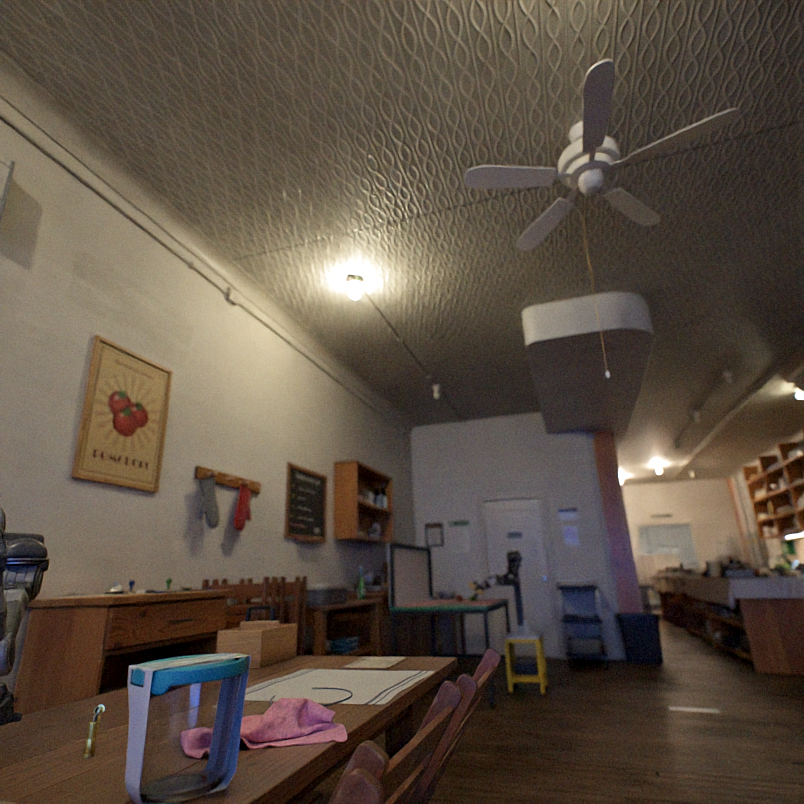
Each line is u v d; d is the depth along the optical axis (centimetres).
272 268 395.6
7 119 242.7
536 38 234.1
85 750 87.5
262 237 359.9
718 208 347.8
